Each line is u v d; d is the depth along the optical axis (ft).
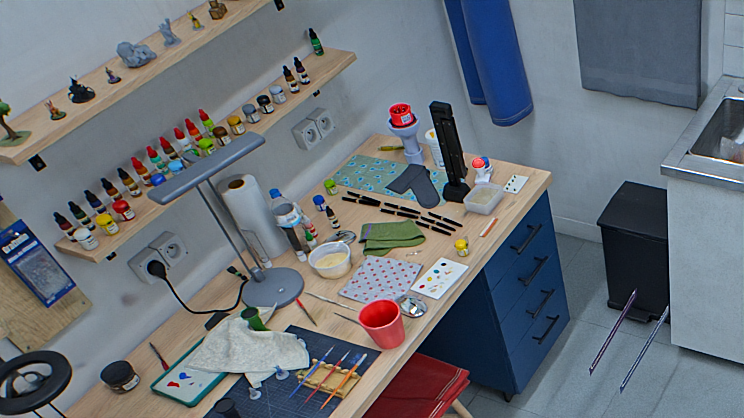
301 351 6.389
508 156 10.488
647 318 9.869
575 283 10.524
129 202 6.025
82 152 5.745
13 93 5.217
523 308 8.386
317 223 7.563
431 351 8.978
